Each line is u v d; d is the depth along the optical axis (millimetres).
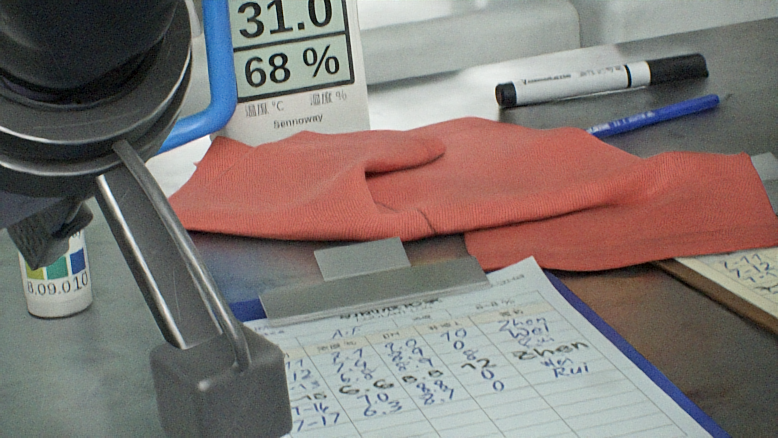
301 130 978
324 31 971
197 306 392
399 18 1226
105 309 779
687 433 626
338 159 900
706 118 983
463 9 1239
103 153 389
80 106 376
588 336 710
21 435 666
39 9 344
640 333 718
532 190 880
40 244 510
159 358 387
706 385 669
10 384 710
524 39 1236
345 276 764
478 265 774
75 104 380
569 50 1252
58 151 378
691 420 635
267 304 748
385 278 765
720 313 731
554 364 688
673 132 963
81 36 358
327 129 983
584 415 645
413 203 854
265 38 959
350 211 826
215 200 892
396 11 1247
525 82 1023
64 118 378
